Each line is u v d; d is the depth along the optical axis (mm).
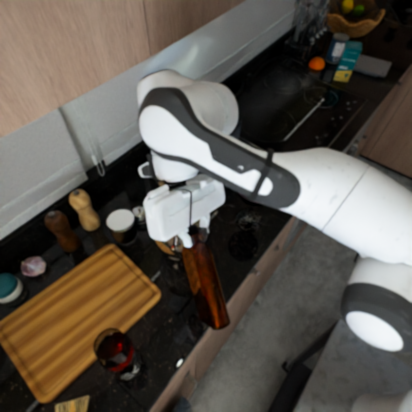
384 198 401
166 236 570
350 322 452
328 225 434
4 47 468
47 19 494
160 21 669
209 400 1533
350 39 1792
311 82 1536
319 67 1604
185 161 451
